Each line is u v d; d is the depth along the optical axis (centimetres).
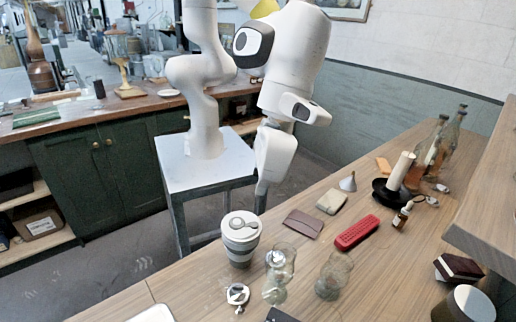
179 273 51.6
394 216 70.8
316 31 32.4
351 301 47.9
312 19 31.8
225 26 314.7
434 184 86.8
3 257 127.8
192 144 90.6
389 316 45.2
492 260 23.7
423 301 47.8
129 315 43.1
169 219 185.0
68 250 153.2
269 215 68.8
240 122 221.7
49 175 120.1
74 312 119.8
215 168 87.8
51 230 146.1
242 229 47.5
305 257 57.1
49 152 115.8
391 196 74.1
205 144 89.6
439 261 50.9
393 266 55.5
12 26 655.2
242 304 45.5
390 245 61.1
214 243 59.2
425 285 51.1
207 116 83.7
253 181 88.6
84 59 819.1
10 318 110.7
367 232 62.2
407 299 48.3
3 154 130.5
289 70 34.7
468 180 90.6
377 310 46.3
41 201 145.3
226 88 174.0
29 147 107.9
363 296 48.9
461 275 47.5
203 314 44.5
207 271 52.5
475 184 33.6
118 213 160.1
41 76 334.8
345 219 68.9
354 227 63.3
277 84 35.6
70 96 144.7
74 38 1680.1
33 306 118.8
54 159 119.0
